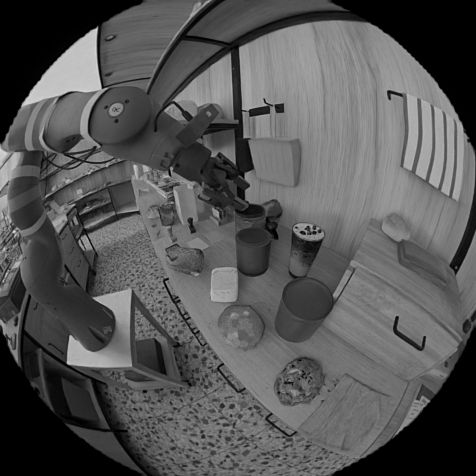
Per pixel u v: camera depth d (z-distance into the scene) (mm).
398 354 123
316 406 143
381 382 124
